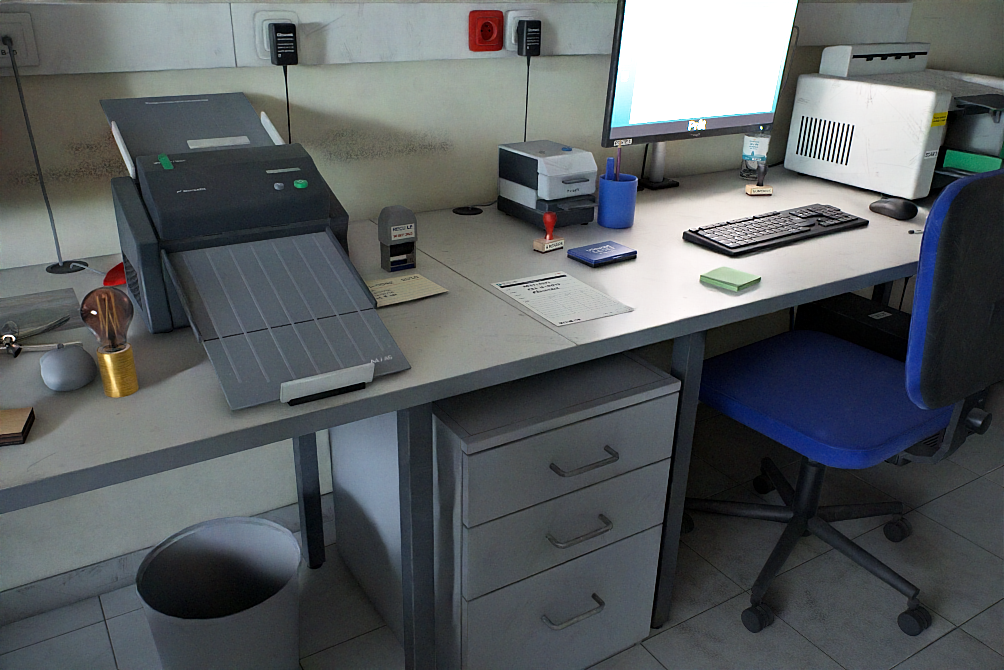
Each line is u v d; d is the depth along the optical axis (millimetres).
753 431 2460
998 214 1352
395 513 1529
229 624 1312
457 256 1559
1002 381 2800
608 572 1497
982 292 1387
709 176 2221
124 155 1270
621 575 1521
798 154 2212
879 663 1636
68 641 1646
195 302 1103
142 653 1621
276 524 1517
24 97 1382
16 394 1029
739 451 2354
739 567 1893
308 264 1209
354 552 1799
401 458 1225
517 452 1269
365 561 1744
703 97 1929
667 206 1925
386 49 1657
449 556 1350
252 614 1327
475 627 1361
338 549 1902
